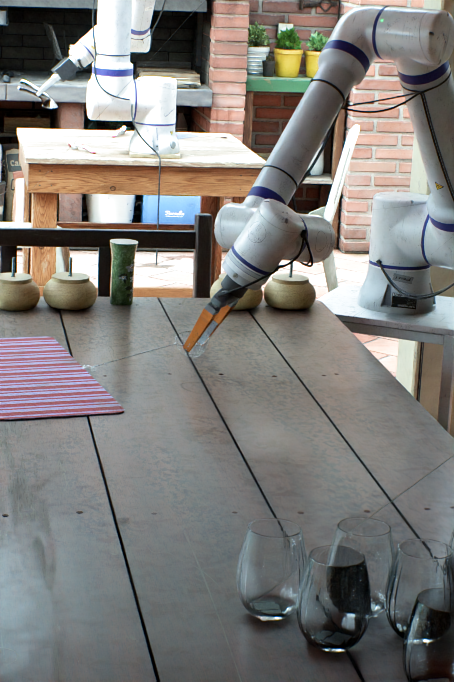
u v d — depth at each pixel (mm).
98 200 8503
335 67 3573
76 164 6146
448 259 3952
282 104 8947
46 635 2031
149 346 3456
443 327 3927
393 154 8649
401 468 2737
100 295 4321
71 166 6144
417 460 2783
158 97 6188
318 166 8890
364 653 2022
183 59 9048
